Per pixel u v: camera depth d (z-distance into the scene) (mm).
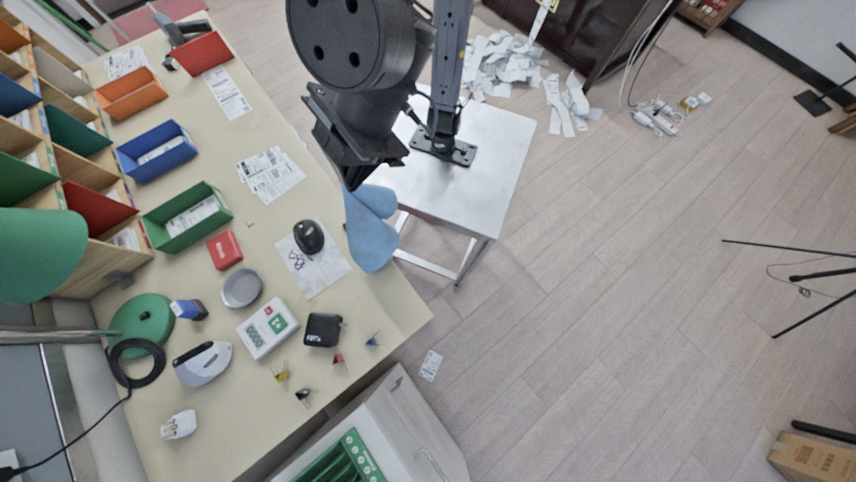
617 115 1723
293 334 512
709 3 1901
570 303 1290
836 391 1157
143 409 461
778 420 1117
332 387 481
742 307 1292
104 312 519
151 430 450
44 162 458
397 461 492
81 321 498
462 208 597
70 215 303
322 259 565
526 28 1939
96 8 1087
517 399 1142
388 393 713
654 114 1670
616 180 1543
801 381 1173
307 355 499
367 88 140
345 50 127
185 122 694
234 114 705
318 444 499
